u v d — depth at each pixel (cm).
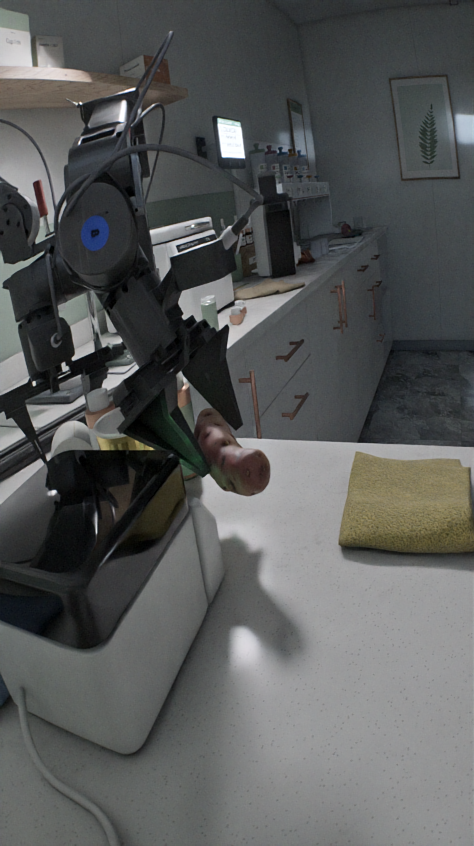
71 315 140.0
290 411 150.5
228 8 228.5
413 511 39.3
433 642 29.9
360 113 350.1
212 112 217.0
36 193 91.9
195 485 55.6
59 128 128.6
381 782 22.3
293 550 42.2
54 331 48.0
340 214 387.3
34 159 120.9
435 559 37.0
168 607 30.3
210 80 213.8
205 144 209.4
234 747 26.4
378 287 315.7
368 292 278.6
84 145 40.1
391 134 345.2
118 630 24.8
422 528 37.8
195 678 31.7
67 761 26.3
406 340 396.4
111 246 34.7
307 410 166.8
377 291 311.3
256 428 117.7
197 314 130.4
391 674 28.7
